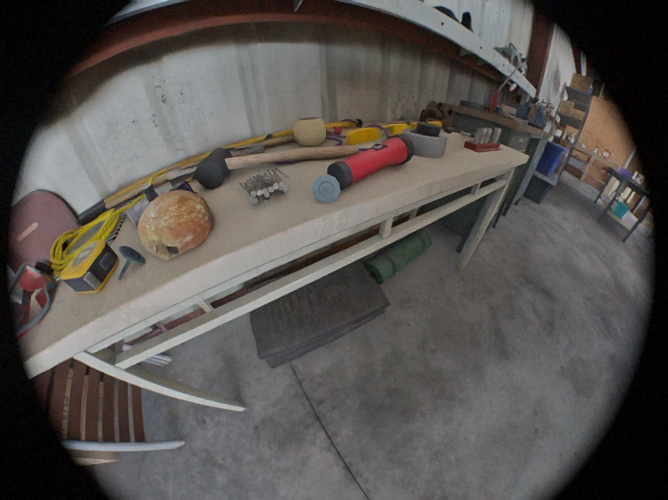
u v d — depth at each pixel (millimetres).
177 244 180
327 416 654
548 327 771
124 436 345
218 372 773
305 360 823
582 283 928
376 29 389
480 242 1315
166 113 430
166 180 401
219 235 218
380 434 591
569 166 3367
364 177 287
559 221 1541
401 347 839
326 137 523
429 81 786
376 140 491
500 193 727
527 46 844
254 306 319
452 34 362
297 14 291
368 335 894
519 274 1068
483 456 455
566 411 449
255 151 430
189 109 447
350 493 443
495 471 398
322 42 510
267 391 725
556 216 1617
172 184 347
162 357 726
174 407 632
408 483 447
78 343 124
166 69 331
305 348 818
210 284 199
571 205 1877
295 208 247
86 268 140
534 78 1017
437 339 846
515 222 1506
